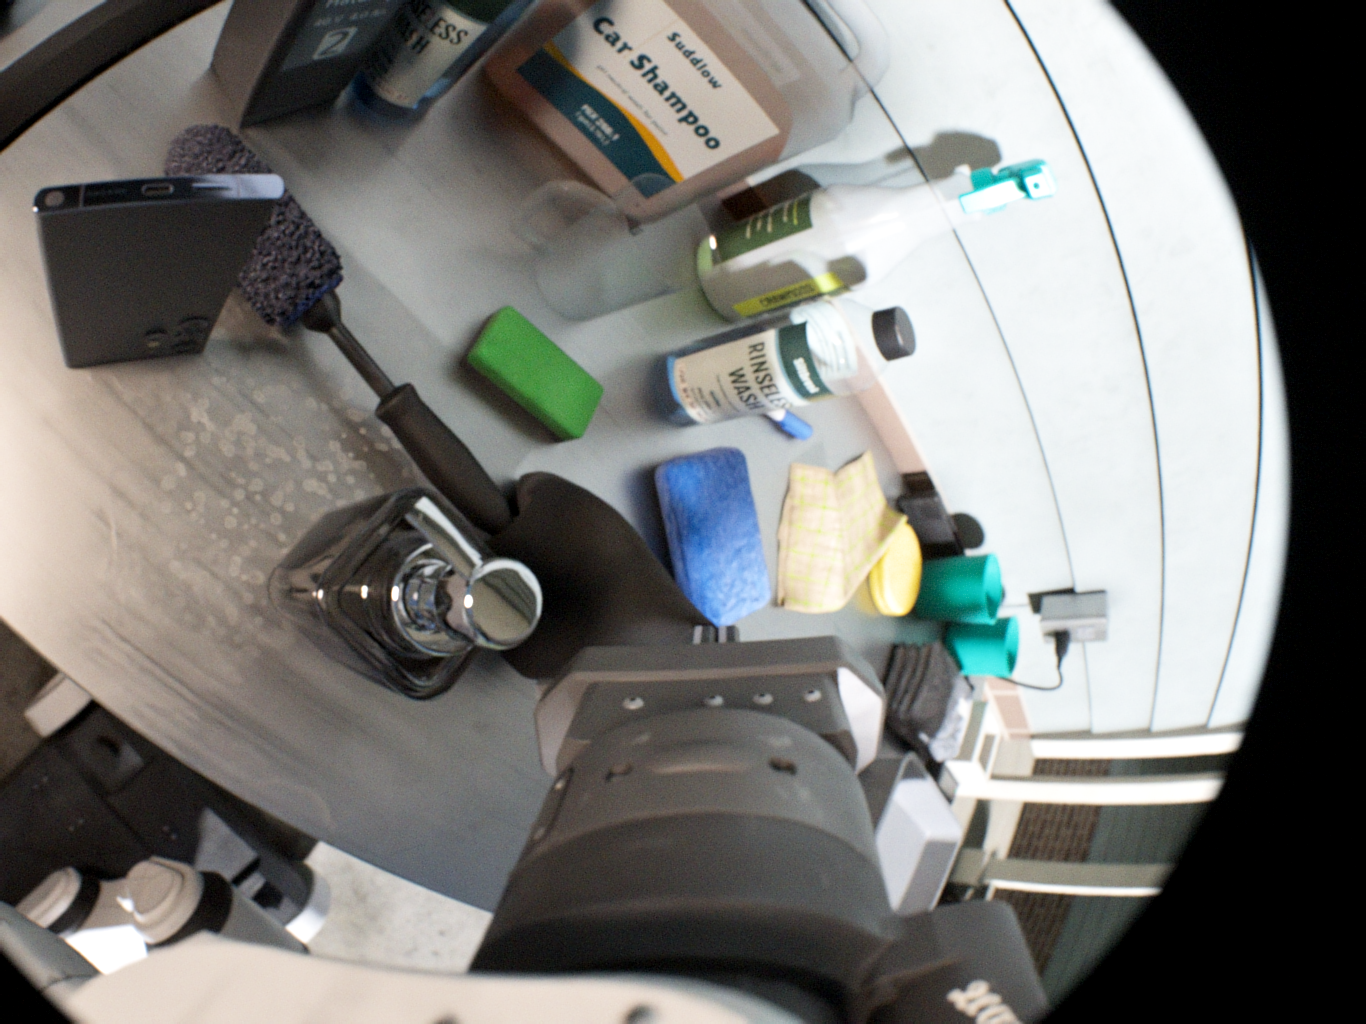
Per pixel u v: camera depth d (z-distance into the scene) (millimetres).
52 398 247
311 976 64
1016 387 557
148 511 274
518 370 384
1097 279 410
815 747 136
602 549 361
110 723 721
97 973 91
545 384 394
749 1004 51
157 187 145
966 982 63
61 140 244
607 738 151
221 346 303
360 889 1097
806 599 567
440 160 393
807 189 520
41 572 236
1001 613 835
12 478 230
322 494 331
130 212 144
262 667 300
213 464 297
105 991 54
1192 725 735
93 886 583
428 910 1173
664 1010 51
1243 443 385
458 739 360
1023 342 505
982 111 367
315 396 333
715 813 107
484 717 372
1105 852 2755
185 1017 52
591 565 360
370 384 324
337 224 348
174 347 271
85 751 688
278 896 817
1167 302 365
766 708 178
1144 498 534
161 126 282
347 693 325
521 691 389
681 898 85
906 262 526
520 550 357
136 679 259
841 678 193
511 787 376
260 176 164
